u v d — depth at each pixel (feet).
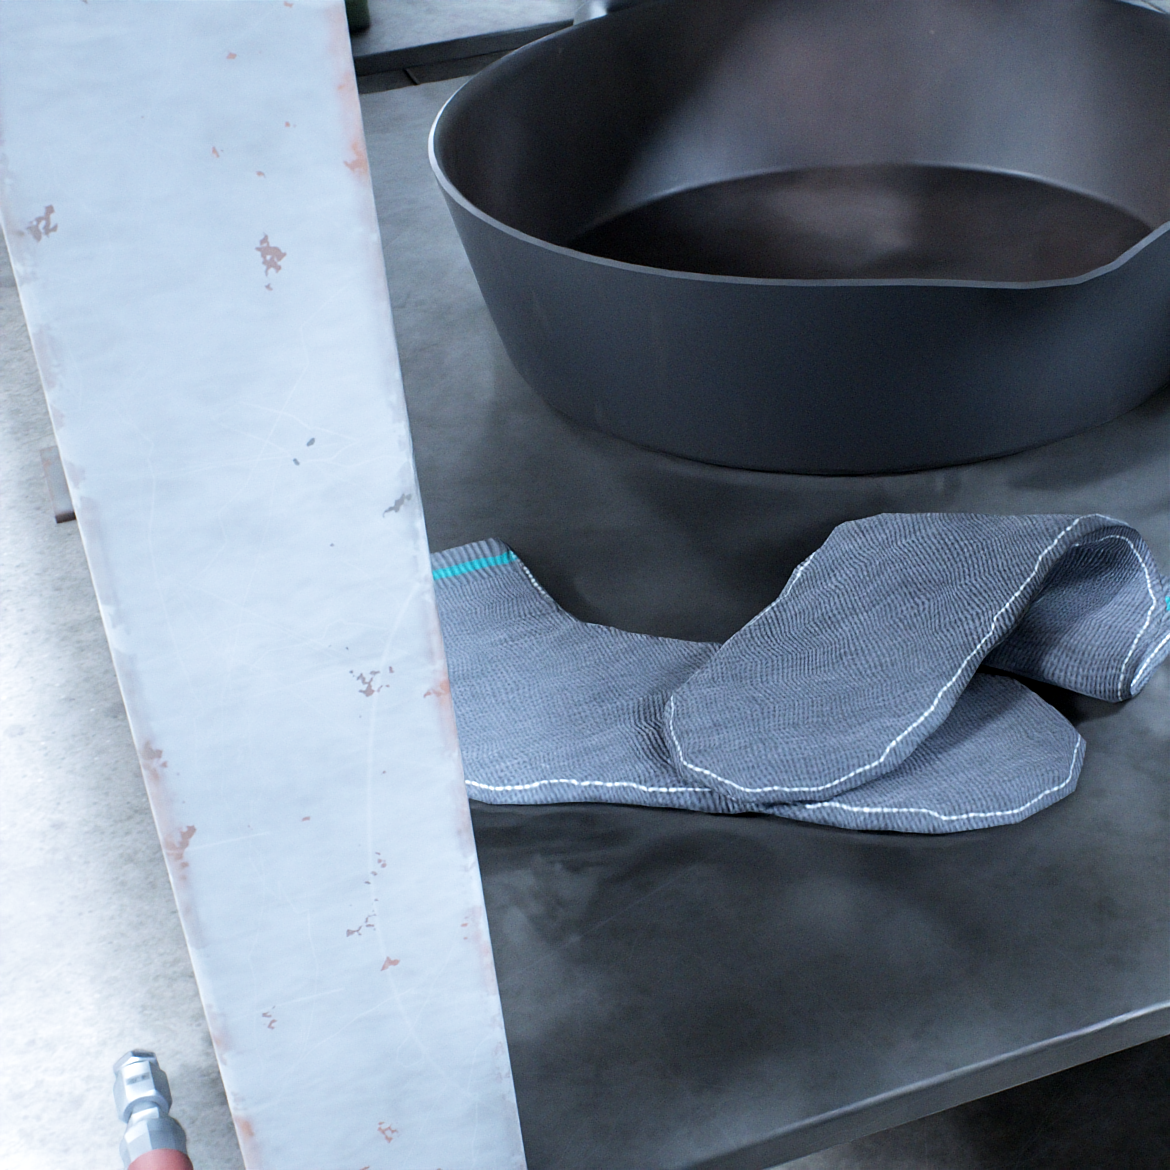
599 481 2.575
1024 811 1.994
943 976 1.837
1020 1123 2.583
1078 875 1.937
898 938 1.880
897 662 2.121
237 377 1.217
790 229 3.126
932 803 1.990
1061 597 2.211
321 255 1.199
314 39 1.138
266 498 1.261
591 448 2.644
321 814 1.386
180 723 1.314
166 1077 2.657
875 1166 2.538
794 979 1.843
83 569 3.759
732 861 1.978
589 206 3.160
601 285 2.439
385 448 1.273
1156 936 1.865
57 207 1.132
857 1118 1.723
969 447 2.525
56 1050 2.766
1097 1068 2.652
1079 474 2.532
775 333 2.393
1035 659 2.150
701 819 2.031
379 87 5.752
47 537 3.858
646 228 3.155
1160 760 2.071
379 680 1.352
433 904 1.456
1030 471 2.544
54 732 3.355
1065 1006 1.800
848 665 2.132
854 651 2.145
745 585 2.367
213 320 1.195
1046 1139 2.560
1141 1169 2.514
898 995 1.821
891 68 3.263
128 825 3.150
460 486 2.582
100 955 2.915
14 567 3.776
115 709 3.399
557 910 1.933
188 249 1.169
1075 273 2.954
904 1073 1.745
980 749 2.054
